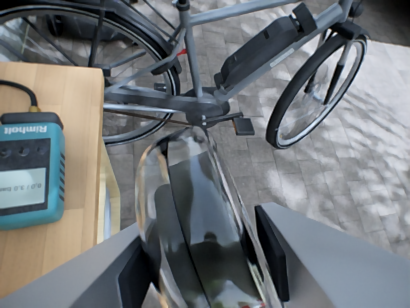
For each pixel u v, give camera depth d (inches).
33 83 15.70
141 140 51.27
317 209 57.09
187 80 61.75
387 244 58.85
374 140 73.50
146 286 2.42
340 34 37.42
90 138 15.31
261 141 60.61
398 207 64.96
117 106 37.57
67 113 15.54
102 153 26.25
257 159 57.99
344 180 63.29
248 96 65.71
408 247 60.35
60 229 12.82
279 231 2.21
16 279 11.47
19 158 12.01
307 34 35.38
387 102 83.92
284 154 61.03
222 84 40.46
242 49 38.09
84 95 16.40
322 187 60.23
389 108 82.78
